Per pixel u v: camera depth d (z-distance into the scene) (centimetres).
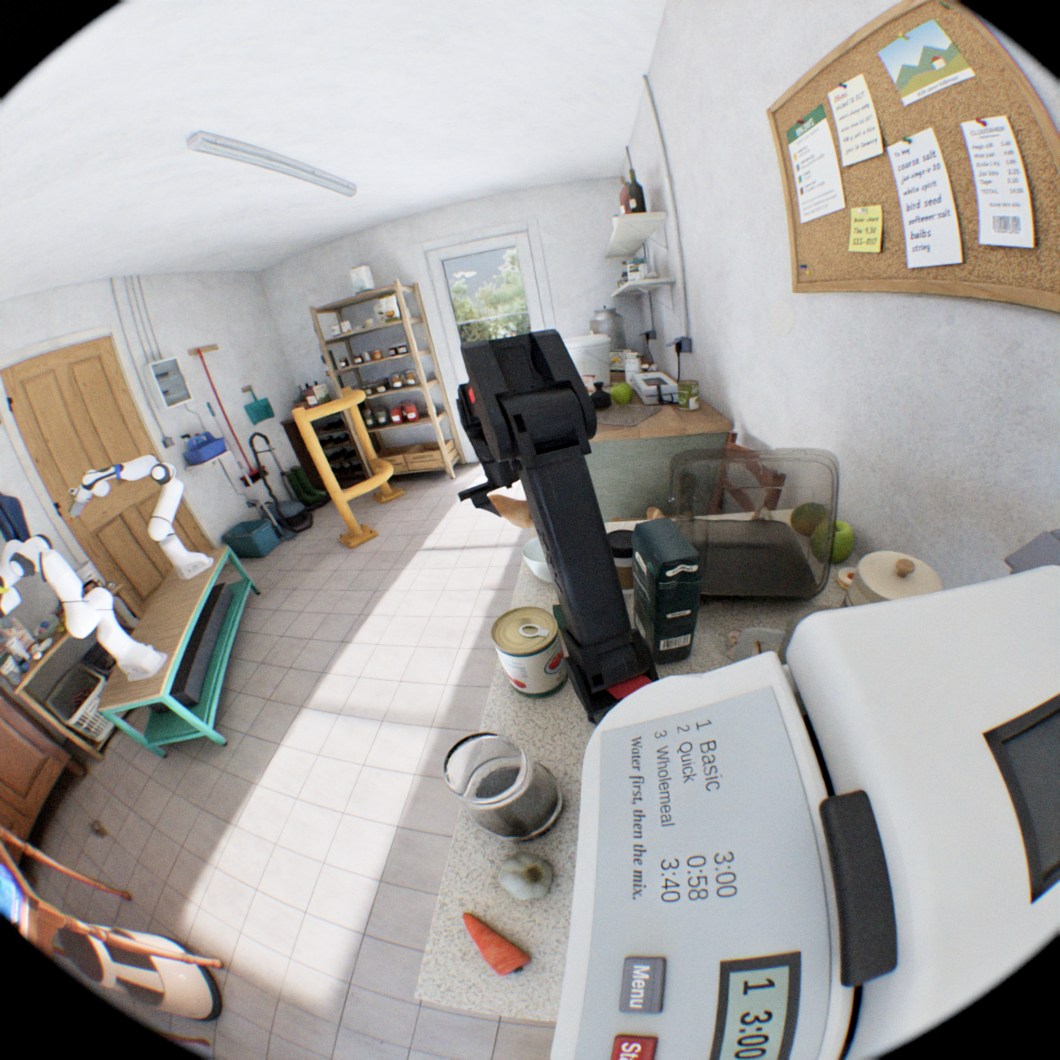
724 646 46.3
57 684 104.1
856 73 16.1
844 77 18.5
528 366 32.9
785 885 7.4
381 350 314.3
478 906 21.9
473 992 13.1
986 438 27.2
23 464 102.7
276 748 113.9
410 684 141.7
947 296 27.1
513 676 42.2
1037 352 17.4
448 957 16.7
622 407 147.6
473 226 250.3
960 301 25.5
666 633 41.8
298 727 123.5
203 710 114.2
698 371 148.2
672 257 148.8
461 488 314.1
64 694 106.2
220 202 124.6
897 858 5.2
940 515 36.2
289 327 305.4
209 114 54.1
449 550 230.2
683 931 7.5
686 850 10.7
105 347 148.7
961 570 32.3
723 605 52.9
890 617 13.2
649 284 161.5
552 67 80.7
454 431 348.7
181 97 36.9
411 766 108.3
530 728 40.2
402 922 58.7
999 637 9.9
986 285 20.0
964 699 8.6
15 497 97.8
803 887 6.9
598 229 244.4
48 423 117.9
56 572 75.2
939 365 32.3
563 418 30.1
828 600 49.0
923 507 39.5
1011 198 10.8
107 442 159.9
